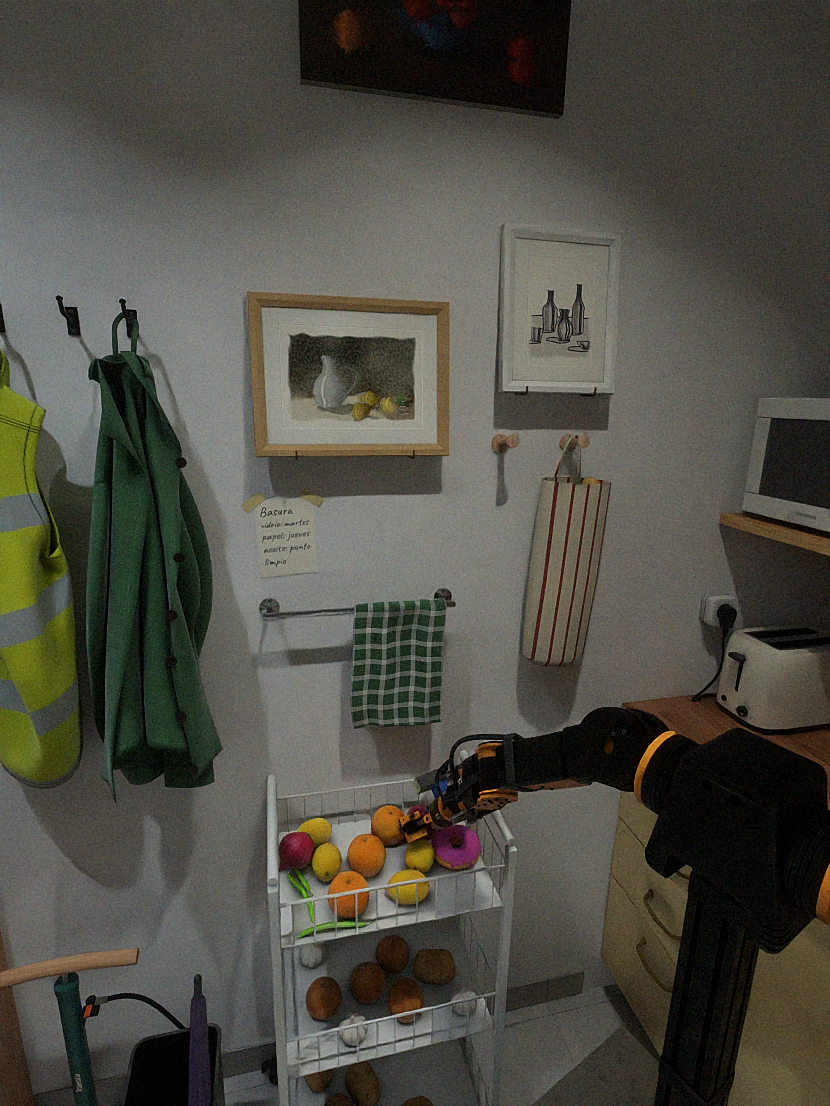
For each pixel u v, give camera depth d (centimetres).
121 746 97.8
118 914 126.7
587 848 153.2
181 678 100.3
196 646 114.3
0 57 87.2
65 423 101.1
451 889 113.6
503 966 113.0
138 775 113.0
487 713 135.7
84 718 114.5
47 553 96.3
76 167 92.6
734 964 65.1
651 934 139.9
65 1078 133.8
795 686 127.7
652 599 138.5
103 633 98.4
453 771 95.4
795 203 122.1
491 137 105.5
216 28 92.3
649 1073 103.4
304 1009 120.8
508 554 126.8
